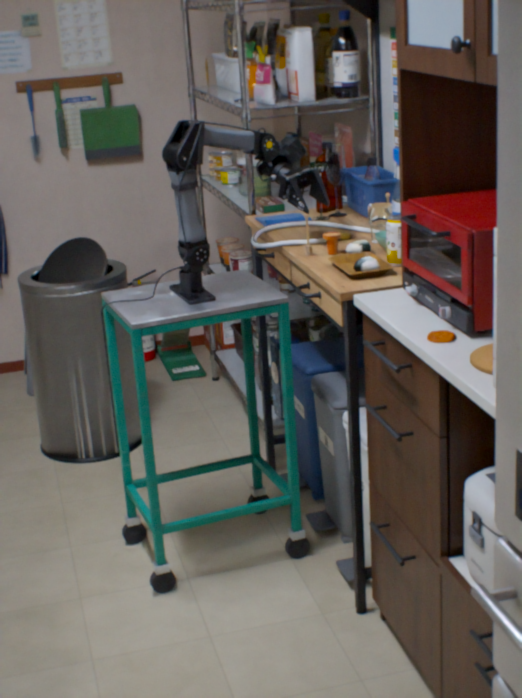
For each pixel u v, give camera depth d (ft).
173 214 15.631
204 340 16.271
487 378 6.442
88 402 12.365
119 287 12.283
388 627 9.090
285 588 9.770
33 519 11.337
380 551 8.731
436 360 6.802
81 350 12.156
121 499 11.651
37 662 8.925
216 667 8.714
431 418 7.209
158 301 9.517
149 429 9.286
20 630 9.387
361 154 12.097
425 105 7.877
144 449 9.343
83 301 11.991
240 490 11.678
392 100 10.739
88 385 12.302
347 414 9.620
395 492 8.154
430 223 7.457
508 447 3.779
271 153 9.599
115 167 15.214
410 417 7.602
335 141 12.365
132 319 9.064
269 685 8.450
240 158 12.371
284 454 12.473
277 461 12.308
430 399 7.177
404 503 7.988
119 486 11.954
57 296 11.937
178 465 12.373
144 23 14.715
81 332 12.091
